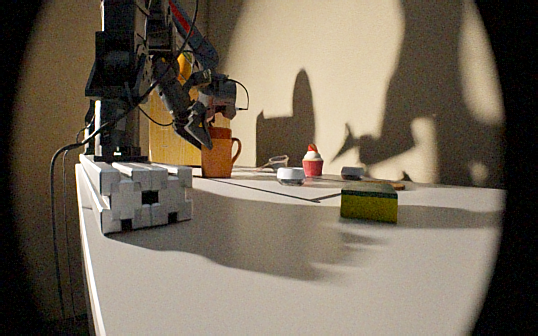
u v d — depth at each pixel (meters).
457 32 0.601
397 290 0.103
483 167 0.562
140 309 0.087
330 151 0.965
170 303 0.093
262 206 0.275
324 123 0.985
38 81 1.043
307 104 1.053
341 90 0.922
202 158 0.573
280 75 1.181
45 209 1.093
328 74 0.967
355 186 0.258
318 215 0.240
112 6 0.287
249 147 1.383
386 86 0.785
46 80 1.074
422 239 0.167
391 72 0.770
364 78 0.847
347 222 0.216
